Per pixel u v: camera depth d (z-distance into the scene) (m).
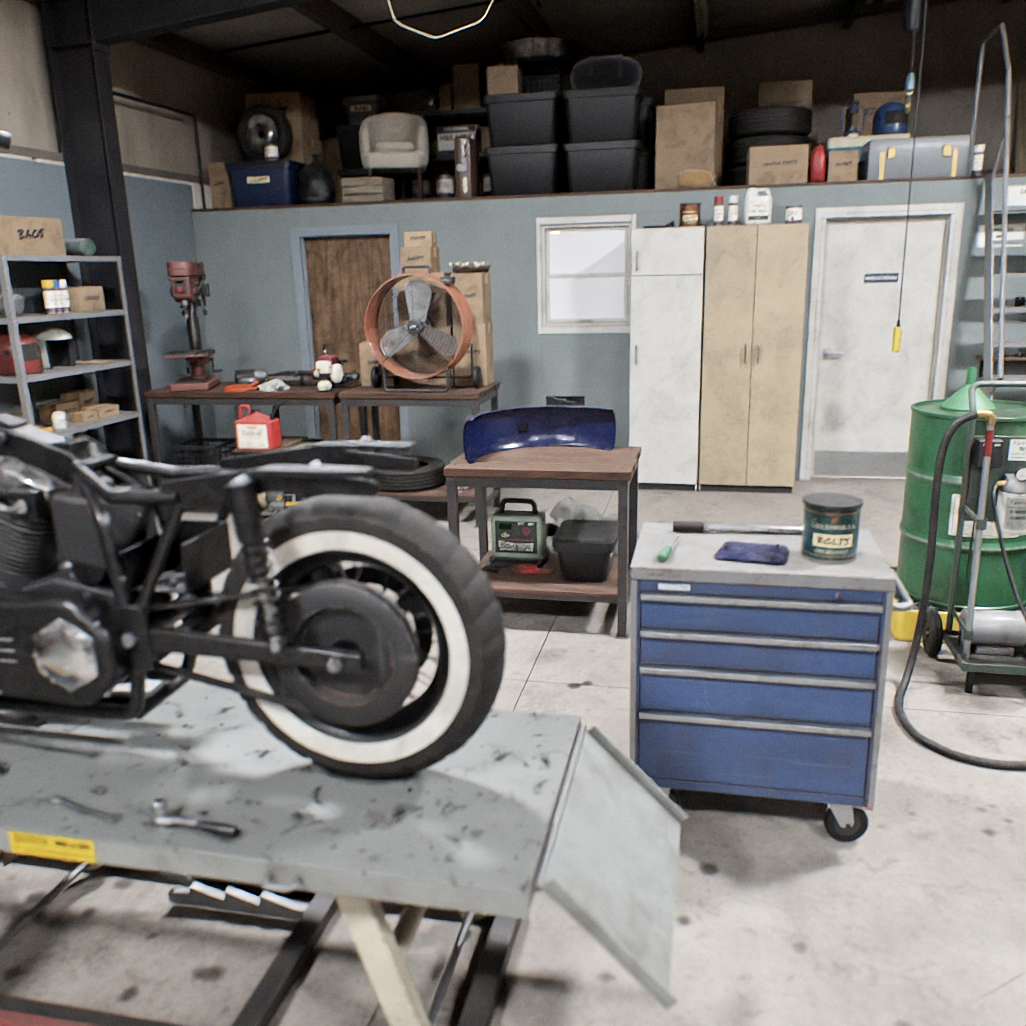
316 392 6.054
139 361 6.471
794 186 6.606
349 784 1.986
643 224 6.900
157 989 2.194
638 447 4.507
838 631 2.468
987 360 6.109
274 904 2.395
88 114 6.088
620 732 3.349
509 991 2.161
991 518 3.715
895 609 2.473
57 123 6.225
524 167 7.106
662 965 1.757
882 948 2.266
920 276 6.651
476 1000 2.063
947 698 3.545
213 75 8.113
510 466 4.146
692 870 2.576
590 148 6.965
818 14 8.879
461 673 1.850
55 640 1.880
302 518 1.839
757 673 2.540
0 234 5.139
